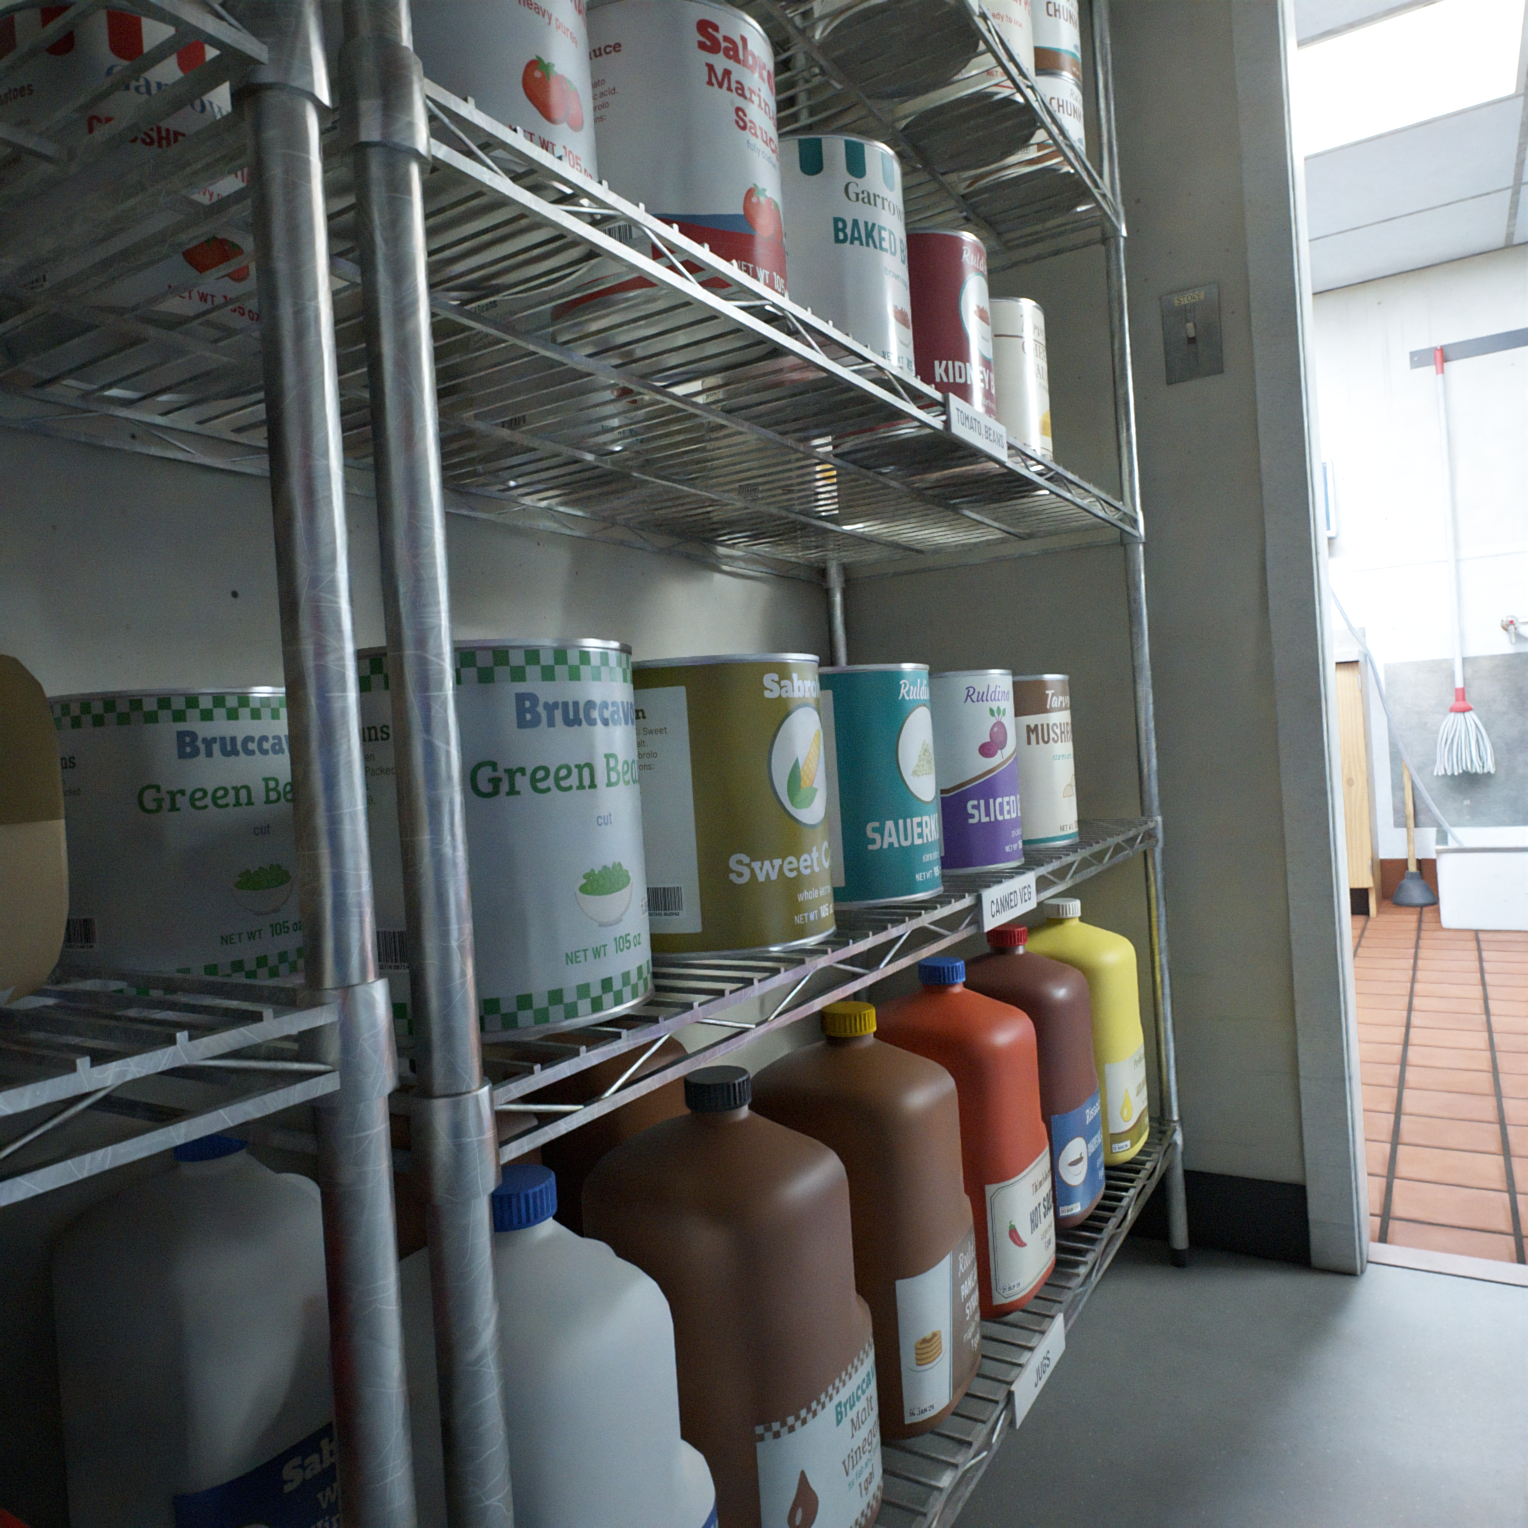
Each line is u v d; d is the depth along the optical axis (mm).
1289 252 1385
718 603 1454
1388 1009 2617
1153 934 1443
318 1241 681
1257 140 1399
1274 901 1436
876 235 836
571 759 516
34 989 379
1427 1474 1026
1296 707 1402
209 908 644
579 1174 952
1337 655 3747
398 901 499
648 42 656
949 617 1647
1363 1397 1147
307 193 380
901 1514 1020
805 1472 661
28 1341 719
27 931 360
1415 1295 1338
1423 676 4025
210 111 669
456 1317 417
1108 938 1345
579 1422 499
